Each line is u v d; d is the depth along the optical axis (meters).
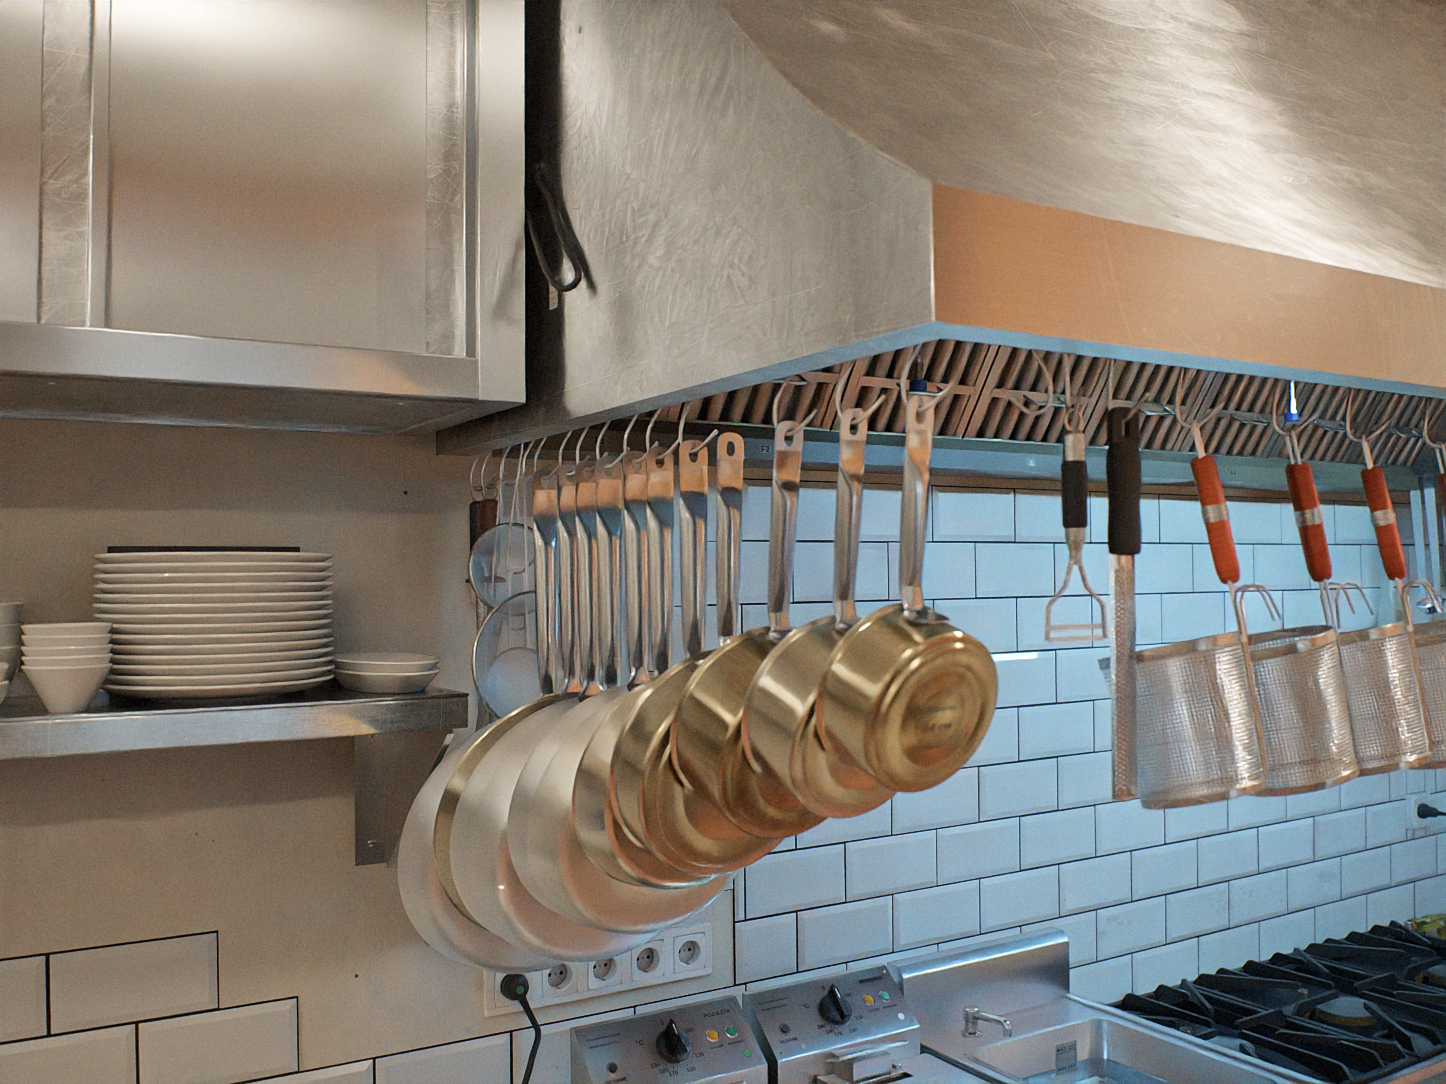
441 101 1.490
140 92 1.305
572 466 1.549
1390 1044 2.102
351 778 1.756
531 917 1.394
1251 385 2.476
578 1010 1.922
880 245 0.955
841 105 1.064
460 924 1.540
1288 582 2.836
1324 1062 2.044
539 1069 1.879
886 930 2.221
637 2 1.298
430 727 1.511
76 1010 1.561
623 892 1.319
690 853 1.202
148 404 1.472
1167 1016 2.317
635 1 1.302
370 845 1.752
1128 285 1.010
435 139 1.485
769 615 1.150
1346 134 1.772
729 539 1.222
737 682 1.098
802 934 2.130
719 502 1.222
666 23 1.245
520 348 1.478
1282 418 2.566
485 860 1.375
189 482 1.658
